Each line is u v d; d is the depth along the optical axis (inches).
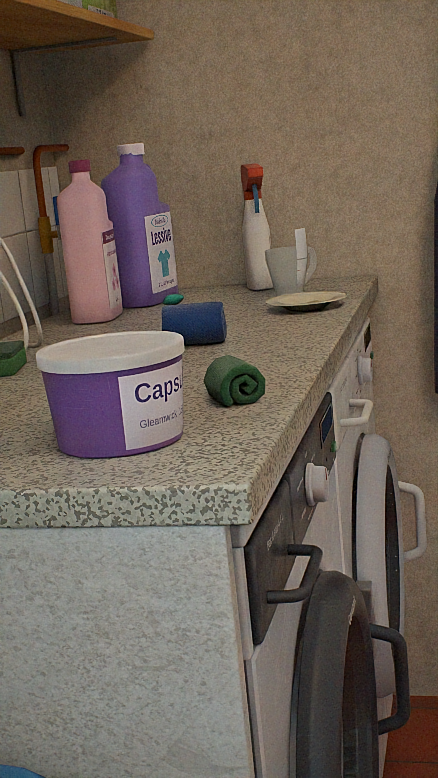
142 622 36.11
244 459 36.74
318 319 64.07
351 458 67.14
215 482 34.51
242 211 83.40
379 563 65.16
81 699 37.35
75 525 35.62
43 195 79.58
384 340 83.28
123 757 37.52
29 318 79.65
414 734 83.84
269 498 40.62
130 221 75.14
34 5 58.36
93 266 70.24
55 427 39.65
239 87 81.26
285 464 44.20
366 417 61.73
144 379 37.95
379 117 79.51
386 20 77.84
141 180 74.99
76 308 71.02
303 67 79.89
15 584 36.86
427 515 85.77
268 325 63.71
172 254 79.56
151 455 38.38
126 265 76.01
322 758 42.48
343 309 66.88
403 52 78.09
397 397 84.09
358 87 79.35
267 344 57.64
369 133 79.94
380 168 80.35
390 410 84.46
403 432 84.64
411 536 86.47
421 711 87.06
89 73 83.55
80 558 36.07
